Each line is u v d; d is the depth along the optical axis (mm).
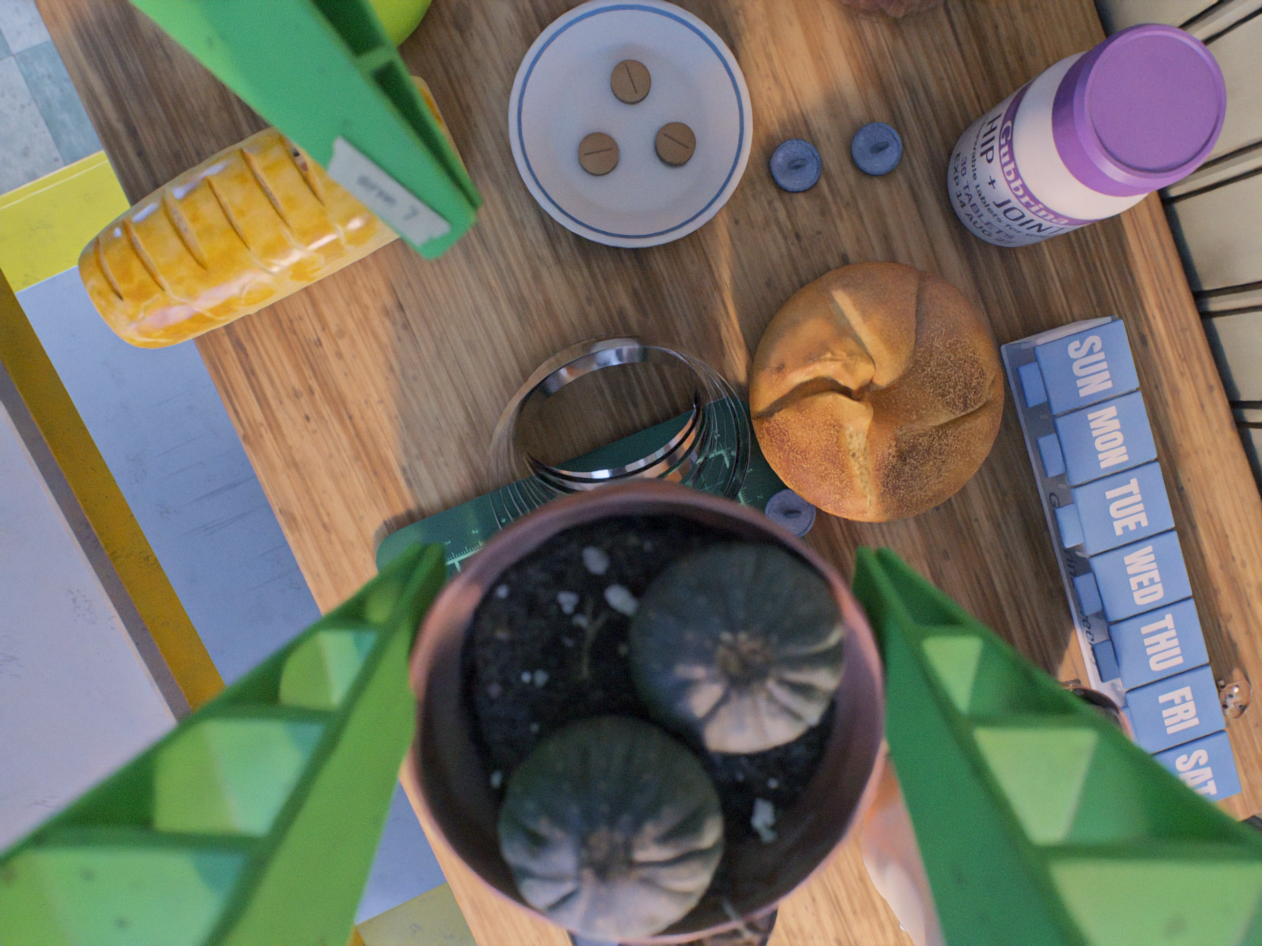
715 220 360
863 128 357
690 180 352
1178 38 272
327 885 68
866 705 95
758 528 93
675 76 348
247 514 895
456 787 99
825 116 360
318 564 361
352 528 361
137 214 309
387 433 358
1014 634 385
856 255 366
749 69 356
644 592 89
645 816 85
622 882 85
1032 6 362
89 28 337
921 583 96
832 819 97
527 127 340
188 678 370
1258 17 310
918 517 377
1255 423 396
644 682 88
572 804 85
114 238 308
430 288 354
